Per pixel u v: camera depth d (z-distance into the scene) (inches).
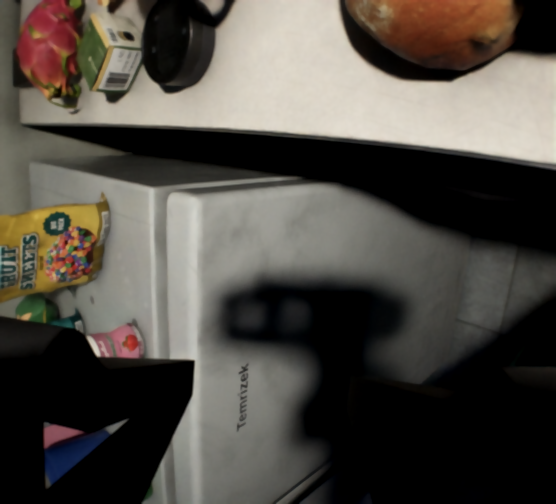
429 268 32.85
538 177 35.32
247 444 21.31
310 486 24.19
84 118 19.99
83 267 20.22
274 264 19.51
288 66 11.31
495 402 2.13
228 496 21.27
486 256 39.97
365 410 4.15
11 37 25.57
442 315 37.82
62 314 26.84
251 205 17.64
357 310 25.99
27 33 16.73
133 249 18.87
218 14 12.73
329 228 21.91
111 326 21.84
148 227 17.71
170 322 18.06
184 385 4.52
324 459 27.93
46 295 28.53
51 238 18.40
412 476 3.46
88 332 24.21
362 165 32.40
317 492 39.05
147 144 35.32
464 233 37.21
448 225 33.83
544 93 7.25
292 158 34.59
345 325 25.38
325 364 24.82
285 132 11.83
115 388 2.88
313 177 24.19
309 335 22.89
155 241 17.81
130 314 20.12
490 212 39.00
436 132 8.93
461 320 42.78
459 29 6.69
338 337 25.13
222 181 19.79
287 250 19.94
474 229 40.38
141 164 25.48
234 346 18.89
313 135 11.26
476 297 41.31
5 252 17.19
